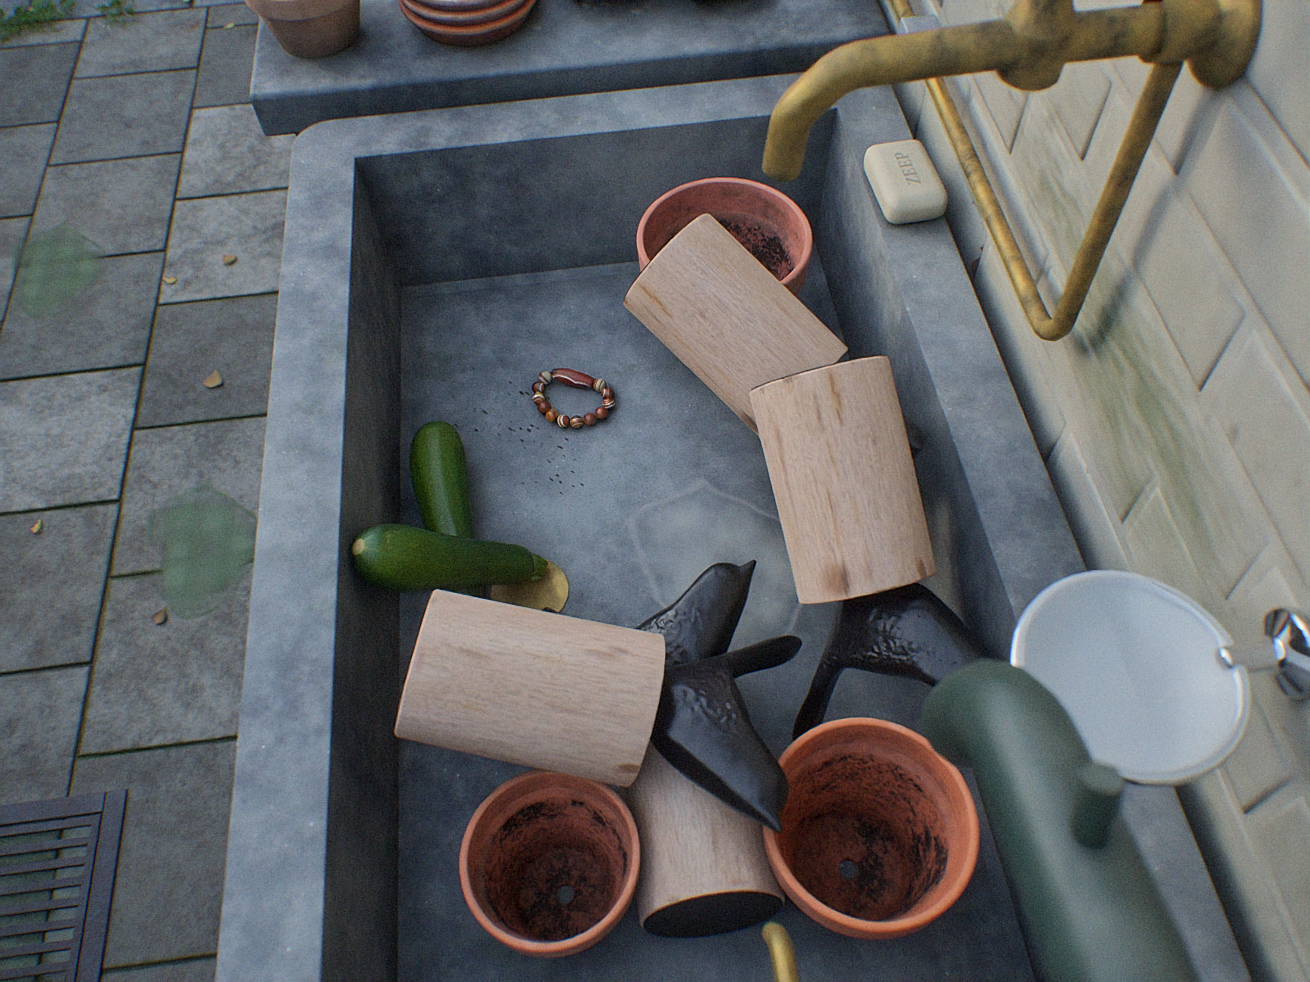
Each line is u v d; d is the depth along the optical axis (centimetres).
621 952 79.2
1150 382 69.3
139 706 165.4
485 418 107.0
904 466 76.9
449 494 96.1
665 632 83.6
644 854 74.8
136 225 225.2
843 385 75.4
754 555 97.6
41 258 220.2
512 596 95.8
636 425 106.1
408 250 112.8
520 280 117.2
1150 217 66.7
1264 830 62.5
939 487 87.2
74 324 210.0
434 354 111.8
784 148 58.8
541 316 114.4
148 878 151.0
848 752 77.8
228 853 67.0
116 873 151.5
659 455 104.0
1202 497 64.8
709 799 74.9
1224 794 66.3
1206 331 62.1
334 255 96.0
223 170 234.3
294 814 68.2
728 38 109.1
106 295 214.2
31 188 232.6
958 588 85.0
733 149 108.1
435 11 105.5
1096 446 77.6
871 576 75.0
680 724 71.5
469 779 86.7
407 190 107.1
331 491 81.9
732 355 86.1
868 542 75.0
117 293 214.4
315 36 106.2
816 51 109.7
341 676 75.3
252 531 182.6
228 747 161.4
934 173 95.8
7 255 221.3
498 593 95.9
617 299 115.5
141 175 234.0
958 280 92.5
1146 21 55.6
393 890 80.2
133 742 162.2
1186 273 63.5
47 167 236.5
